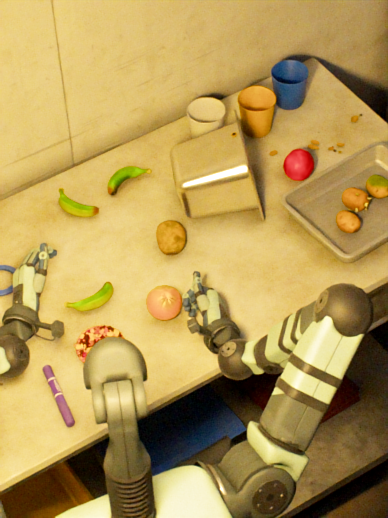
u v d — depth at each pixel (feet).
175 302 8.192
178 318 8.324
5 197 9.164
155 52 9.108
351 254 8.453
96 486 10.097
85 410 7.883
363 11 10.048
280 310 8.340
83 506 6.755
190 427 9.919
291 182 9.081
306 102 9.611
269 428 6.895
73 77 8.832
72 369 8.086
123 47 8.915
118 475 6.245
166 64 9.237
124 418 5.926
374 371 10.728
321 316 6.904
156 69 9.213
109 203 9.003
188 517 6.648
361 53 10.341
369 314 6.899
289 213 8.827
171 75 9.331
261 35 9.589
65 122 9.043
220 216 8.891
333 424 10.402
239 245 8.713
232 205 8.741
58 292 8.495
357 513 10.707
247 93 9.354
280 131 9.419
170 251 8.593
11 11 8.212
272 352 7.390
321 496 10.049
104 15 8.650
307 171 8.992
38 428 7.809
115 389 5.927
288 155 9.028
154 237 8.784
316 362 6.866
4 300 8.466
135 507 6.432
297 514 10.714
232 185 8.606
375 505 10.751
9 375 7.578
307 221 8.655
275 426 6.877
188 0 8.981
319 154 9.253
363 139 9.338
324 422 10.417
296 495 9.990
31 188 9.121
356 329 6.877
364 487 10.865
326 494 10.075
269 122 9.313
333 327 6.859
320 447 10.265
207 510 6.671
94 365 6.028
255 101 9.417
